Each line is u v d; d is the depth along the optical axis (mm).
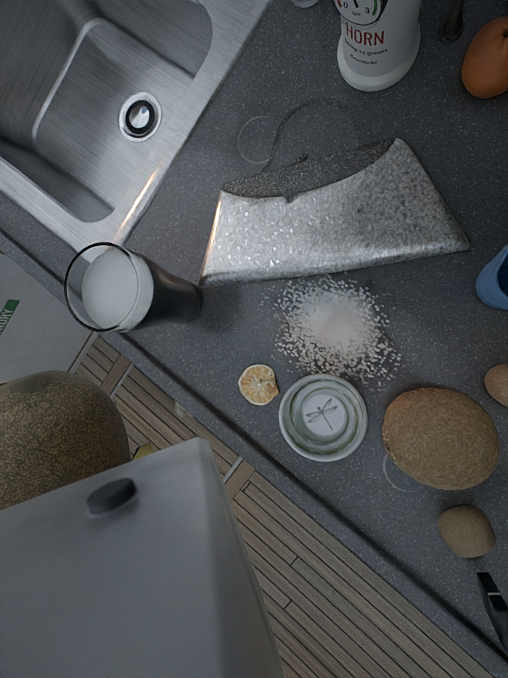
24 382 99
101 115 715
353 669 1348
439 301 401
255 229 424
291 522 1391
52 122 743
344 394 417
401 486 415
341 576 1350
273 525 1408
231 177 455
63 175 713
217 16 453
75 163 732
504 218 384
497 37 339
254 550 1429
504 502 390
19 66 679
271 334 447
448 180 396
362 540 412
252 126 447
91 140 722
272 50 439
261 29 442
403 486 414
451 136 395
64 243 517
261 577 1425
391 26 336
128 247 492
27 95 714
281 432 447
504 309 359
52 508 53
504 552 391
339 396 420
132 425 1548
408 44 372
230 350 460
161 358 484
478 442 349
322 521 422
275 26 438
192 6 473
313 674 1384
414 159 386
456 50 392
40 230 526
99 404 103
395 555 418
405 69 394
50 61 710
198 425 1474
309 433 429
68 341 1443
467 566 400
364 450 424
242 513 1438
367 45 357
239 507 1440
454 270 397
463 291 395
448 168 396
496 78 351
